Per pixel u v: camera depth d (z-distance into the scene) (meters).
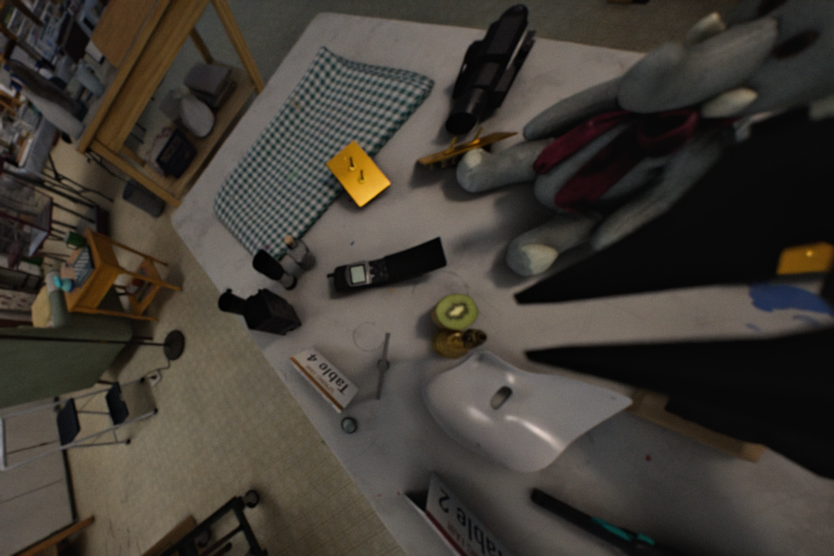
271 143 0.513
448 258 0.334
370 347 0.363
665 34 0.765
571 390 0.238
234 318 1.458
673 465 0.214
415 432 0.316
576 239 0.250
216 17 2.281
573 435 0.238
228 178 0.543
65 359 1.389
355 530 0.947
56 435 2.165
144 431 1.678
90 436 1.331
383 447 0.331
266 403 1.246
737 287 0.214
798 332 0.054
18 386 1.289
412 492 0.306
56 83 1.895
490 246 0.313
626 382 0.087
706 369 0.064
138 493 1.595
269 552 1.096
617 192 0.224
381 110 0.413
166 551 0.753
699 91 0.151
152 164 1.690
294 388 0.411
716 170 0.077
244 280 0.512
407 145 0.392
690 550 0.201
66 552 1.886
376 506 0.322
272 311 0.319
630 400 0.205
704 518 0.201
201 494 1.342
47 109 0.965
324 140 0.464
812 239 0.072
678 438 0.215
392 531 0.308
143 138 2.565
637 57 0.274
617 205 0.234
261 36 1.861
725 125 0.172
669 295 0.233
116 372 1.987
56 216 3.567
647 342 0.076
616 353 0.081
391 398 0.337
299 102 0.493
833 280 0.062
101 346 1.527
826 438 0.059
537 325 0.277
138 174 1.328
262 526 1.135
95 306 1.408
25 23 3.511
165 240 1.985
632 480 0.224
